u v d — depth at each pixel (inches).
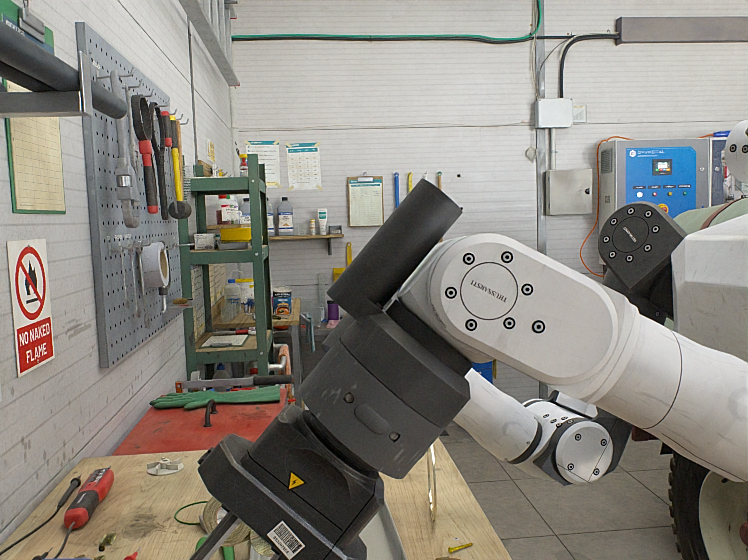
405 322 15.95
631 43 176.41
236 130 168.62
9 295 40.35
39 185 45.12
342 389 15.54
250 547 36.24
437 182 174.71
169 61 92.75
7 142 40.81
